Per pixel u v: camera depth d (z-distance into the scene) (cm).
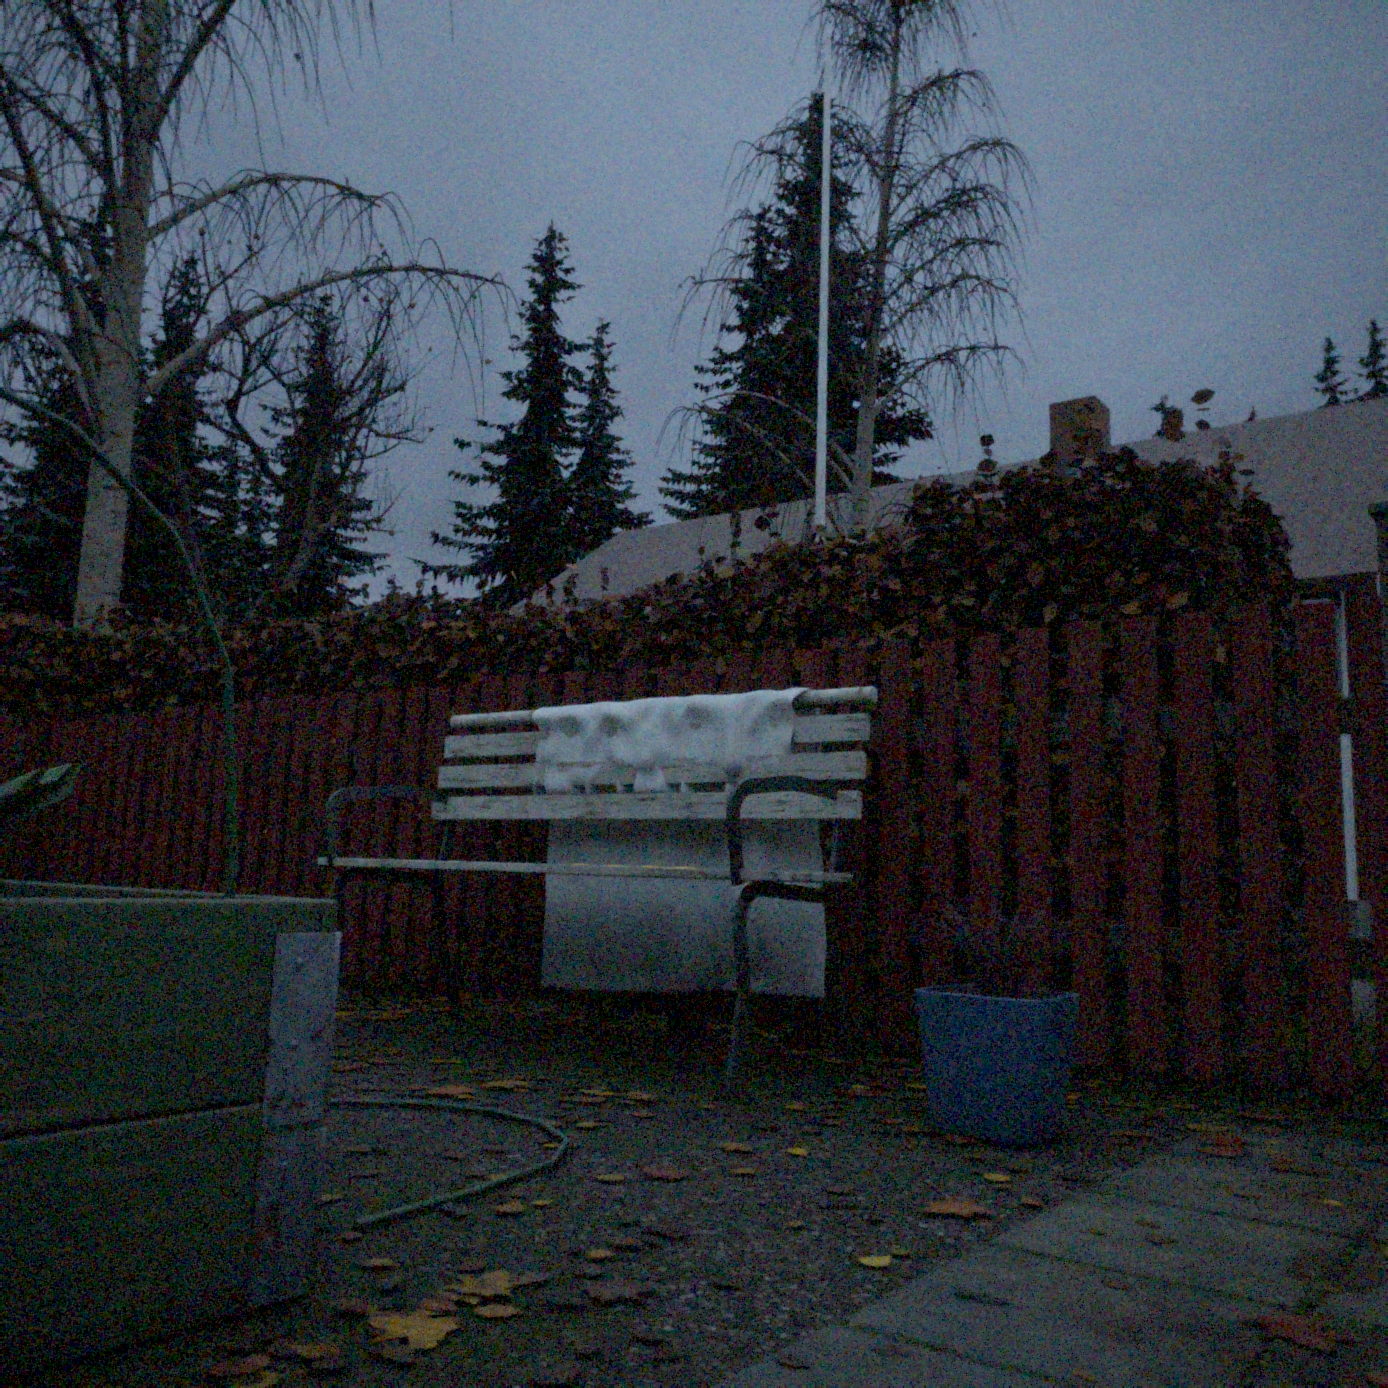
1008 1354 115.1
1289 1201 175.8
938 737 292.5
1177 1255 148.2
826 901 277.7
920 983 367.4
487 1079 254.1
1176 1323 124.8
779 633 399.8
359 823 412.1
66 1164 106.5
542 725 346.3
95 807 515.1
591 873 274.1
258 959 122.7
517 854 368.2
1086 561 339.8
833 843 283.3
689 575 423.9
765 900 301.4
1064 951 270.2
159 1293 112.3
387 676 500.0
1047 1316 125.5
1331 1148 213.8
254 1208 120.3
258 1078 121.8
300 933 126.5
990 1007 209.3
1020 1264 142.3
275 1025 123.5
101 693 638.4
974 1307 127.4
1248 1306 130.6
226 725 134.5
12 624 605.2
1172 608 326.1
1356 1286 138.6
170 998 115.1
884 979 292.2
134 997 112.3
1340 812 240.2
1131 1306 129.4
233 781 134.4
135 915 112.9
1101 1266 143.0
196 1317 115.0
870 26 1426.7
